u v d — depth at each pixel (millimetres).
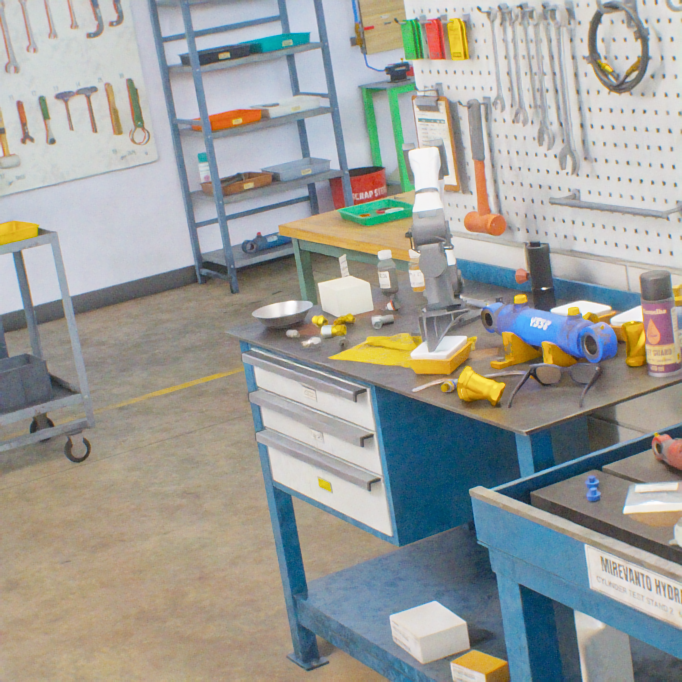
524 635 2995
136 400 7162
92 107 8852
